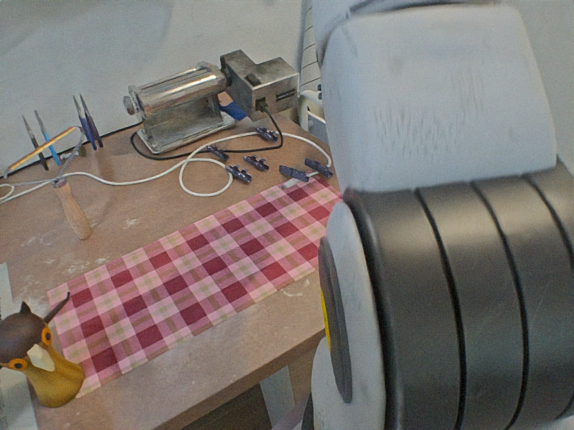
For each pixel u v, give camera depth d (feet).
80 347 1.890
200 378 1.731
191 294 2.074
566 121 3.933
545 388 0.504
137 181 2.851
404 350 0.487
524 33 0.621
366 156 0.599
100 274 2.236
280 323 1.902
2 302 2.145
